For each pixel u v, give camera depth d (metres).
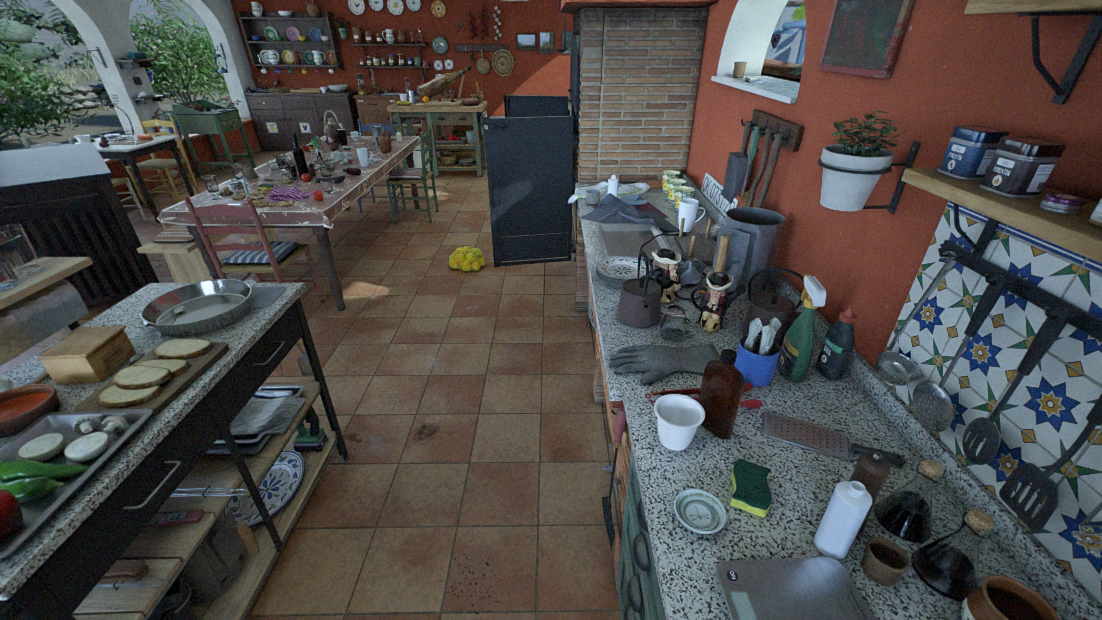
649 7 2.552
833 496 0.802
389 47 7.488
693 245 1.889
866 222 1.247
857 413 1.156
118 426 1.117
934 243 1.018
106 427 1.099
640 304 1.448
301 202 3.122
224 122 6.220
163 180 5.214
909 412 1.079
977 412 0.919
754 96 1.925
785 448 1.058
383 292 3.629
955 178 0.843
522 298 3.548
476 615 1.624
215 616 1.475
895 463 1.013
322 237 3.099
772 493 0.956
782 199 1.695
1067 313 0.731
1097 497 0.724
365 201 5.573
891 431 1.105
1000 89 0.881
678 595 0.783
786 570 0.800
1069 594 0.753
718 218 2.281
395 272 3.931
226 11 7.072
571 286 3.716
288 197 3.178
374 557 1.802
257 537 1.701
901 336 1.113
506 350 2.968
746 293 1.635
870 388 1.203
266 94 7.401
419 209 4.870
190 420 1.271
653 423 1.125
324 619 1.615
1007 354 0.859
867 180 1.058
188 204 2.716
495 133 2.814
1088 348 0.733
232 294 1.696
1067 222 0.649
